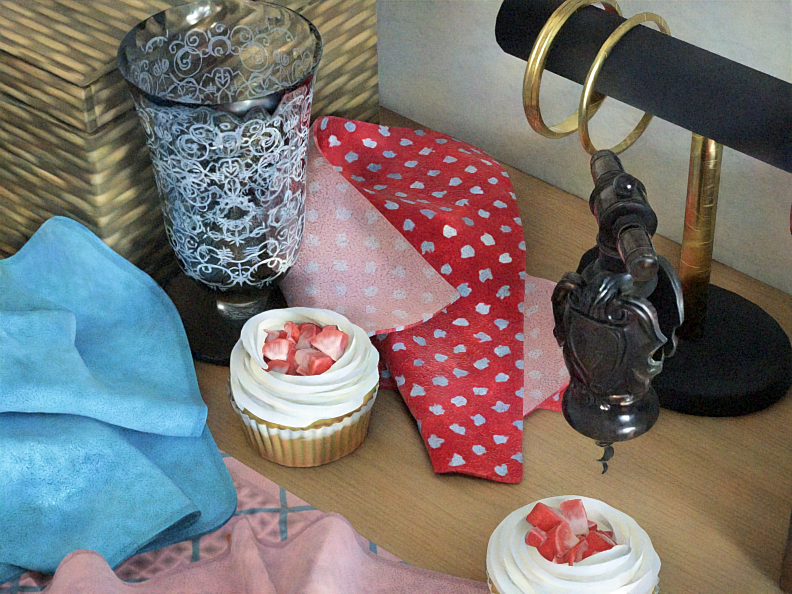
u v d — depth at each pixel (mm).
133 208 887
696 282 848
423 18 1006
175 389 857
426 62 1022
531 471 822
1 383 814
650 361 754
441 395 846
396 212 912
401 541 791
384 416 852
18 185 905
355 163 967
